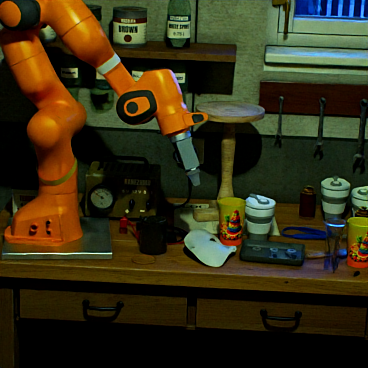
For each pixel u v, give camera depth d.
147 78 2.628
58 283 2.770
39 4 2.620
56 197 2.798
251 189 3.300
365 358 3.462
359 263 2.769
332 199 3.085
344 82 3.177
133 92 2.628
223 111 2.973
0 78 3.232
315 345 3.457
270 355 3.478
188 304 2.798
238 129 3.241
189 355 3.494
